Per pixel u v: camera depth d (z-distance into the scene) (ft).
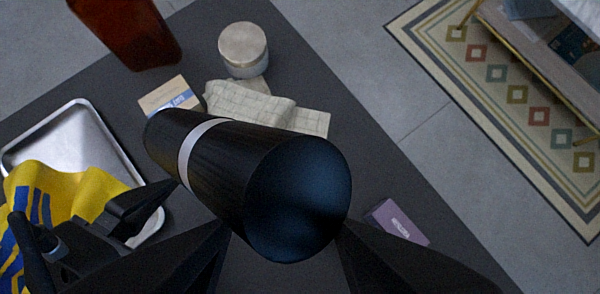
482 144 4.354
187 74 1.722
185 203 1.546
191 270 0.309
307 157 0.365
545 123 4.416
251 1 1.842
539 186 4.188
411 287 0.237
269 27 1.796
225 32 1.593
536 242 4.020
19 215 0.454
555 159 4.283
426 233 1.509
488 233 4.050
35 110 1.670
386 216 1.342
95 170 1.479
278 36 1.781
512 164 4.268
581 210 4.106
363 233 0.366
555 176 4.223
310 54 1.752
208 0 1.844
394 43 4.755
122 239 0.990
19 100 4.527
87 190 1.420
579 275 3.915
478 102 4.496
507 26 4.273
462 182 4.220
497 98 4.512
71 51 4.729
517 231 4.056
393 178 1.577
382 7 4.918
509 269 3.937
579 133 4.378
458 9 4.895
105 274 0.253
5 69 4.656
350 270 0.391
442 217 1.528
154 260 0.286
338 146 1.619
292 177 0.355
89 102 1.615
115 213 0.928
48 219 1.367
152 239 1.502
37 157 1.591
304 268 1.470
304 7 4.917
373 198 1.552
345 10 4.903
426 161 4.293
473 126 4.420
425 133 4.394
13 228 0.454
